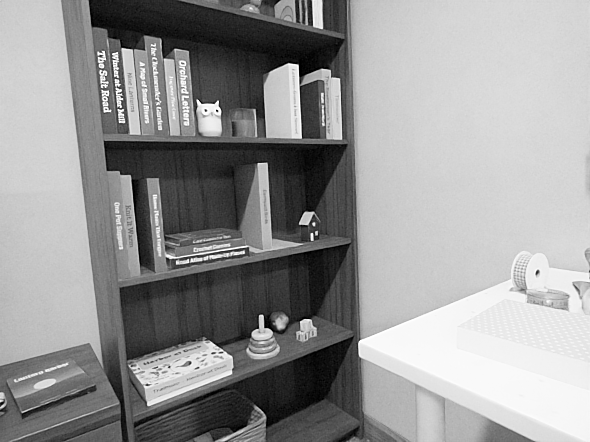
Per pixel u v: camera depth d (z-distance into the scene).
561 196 0.864
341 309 1.459
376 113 1.265
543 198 0.894
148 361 1.141
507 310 0.552
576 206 0.843
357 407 1.447
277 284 1.511
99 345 1.164
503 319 0.520
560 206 0.868
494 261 1.003
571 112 0.832
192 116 1.012
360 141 1.336
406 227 1.218
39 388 0.839
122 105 0.924
